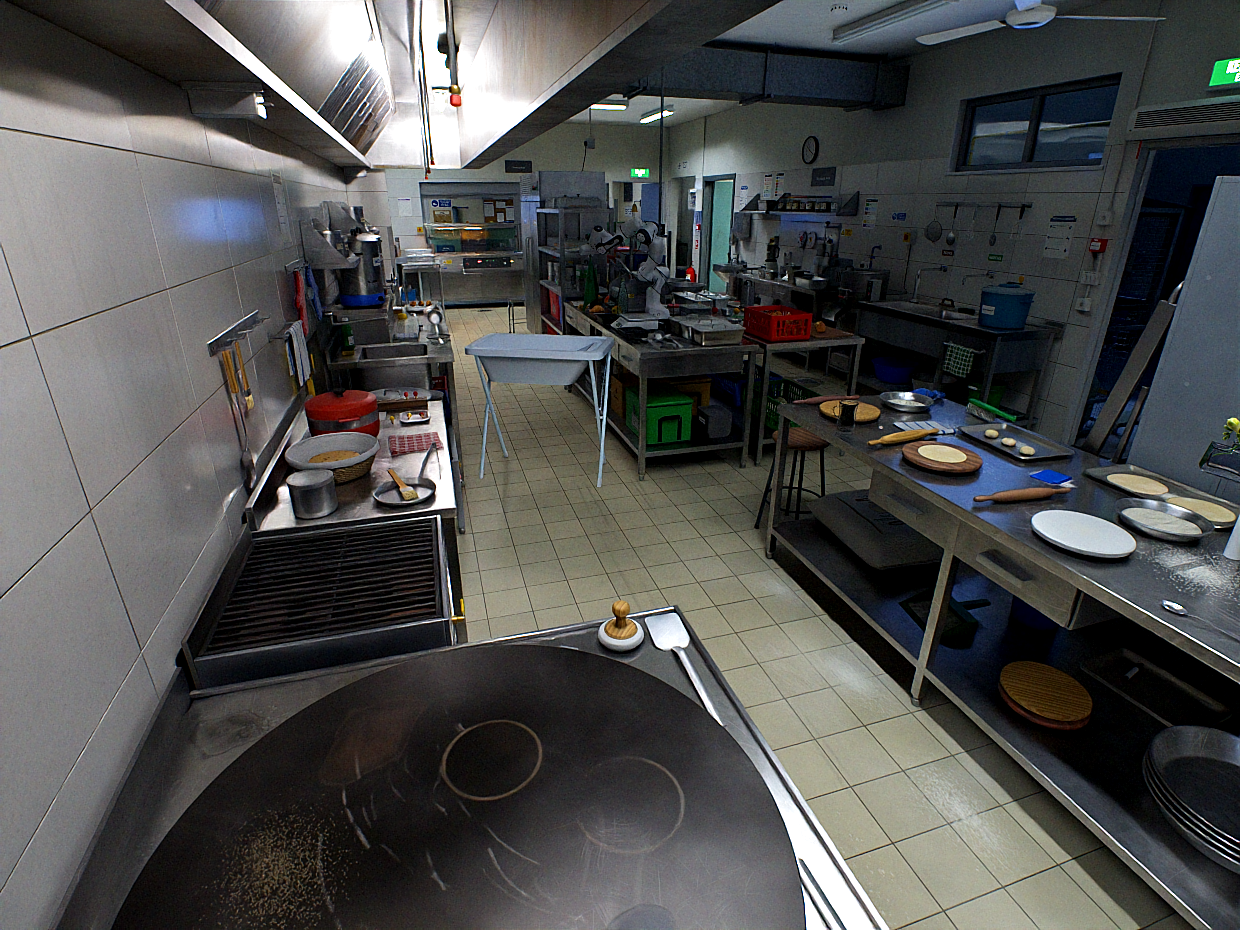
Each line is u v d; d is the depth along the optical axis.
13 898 0.755
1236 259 1.869
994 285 5.078
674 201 11.440
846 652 2.521
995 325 4.564
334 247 3.299
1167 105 3.594
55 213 1.024
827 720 2.186
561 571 3.081
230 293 1.939
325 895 0.848
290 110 2.122
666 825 0.953
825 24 4.691
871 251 6.311
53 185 1.025
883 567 2.626
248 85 1.629
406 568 1.632
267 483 1.965
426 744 1.096
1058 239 4.503
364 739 1.105
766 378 4.072
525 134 2.928
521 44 2.275
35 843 0.809
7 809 0.768
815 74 5.448
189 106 1.724
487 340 4.026
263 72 1.617
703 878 0.875
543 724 1.141
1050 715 1.865
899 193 5.976
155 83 1.497
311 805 0.979
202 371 1.634
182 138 1.649
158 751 1.099
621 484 4.037
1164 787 1.598
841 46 5.339
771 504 3.086
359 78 3.205
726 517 3.615
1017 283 4.486
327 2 1.993
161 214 1.465
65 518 0.969
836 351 6.498
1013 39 4.644
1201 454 2.022
